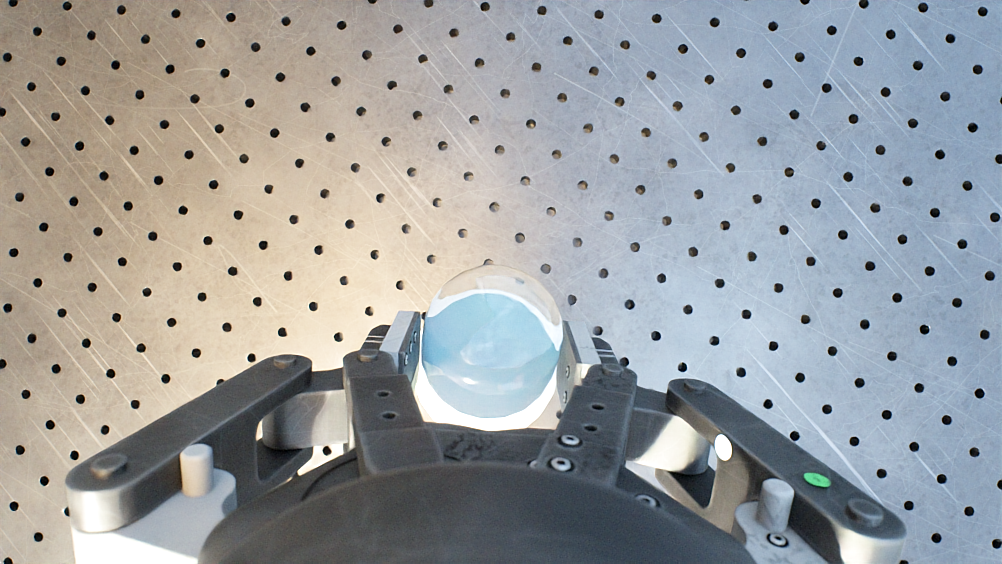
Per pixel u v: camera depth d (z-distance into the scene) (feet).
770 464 0.374
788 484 0.354
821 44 1.245
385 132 1.272
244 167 1.281
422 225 1.267
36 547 1.284
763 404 1.276
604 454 0.327
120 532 0.318
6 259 1.295
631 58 1.258
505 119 1.264
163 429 0.371
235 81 1.285
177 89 1.289
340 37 1.279
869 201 1.237
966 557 1.220
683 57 1.254
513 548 0.165
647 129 1.263
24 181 1.297
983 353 1.225
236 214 1.293
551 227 1.258
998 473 1.220
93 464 0.324
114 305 1.286
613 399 0.410
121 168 1.290
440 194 1.266
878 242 1.235
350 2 1.279
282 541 0.189
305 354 1.271
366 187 1.272
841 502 0.340
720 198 1.247
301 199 1.276
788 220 1.242
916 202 1.234
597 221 1.255
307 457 0.484
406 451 0.318
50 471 1.285
